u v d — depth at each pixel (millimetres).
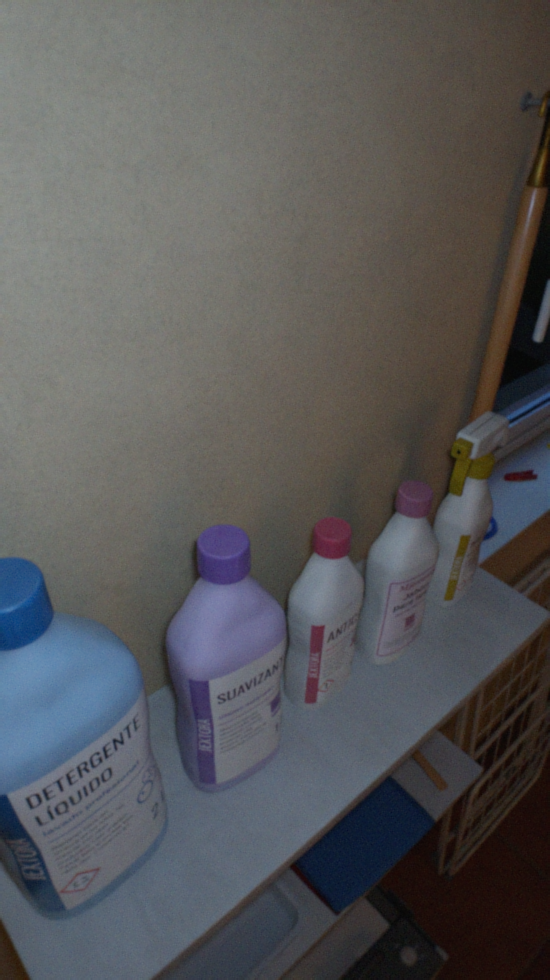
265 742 542
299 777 565
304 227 476
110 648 383
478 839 1760
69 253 366
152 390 455
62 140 333
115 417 445
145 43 336
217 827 527
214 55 365
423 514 561
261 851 512
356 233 516
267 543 644
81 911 462
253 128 406
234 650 445
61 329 386
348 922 1125
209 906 477
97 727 368
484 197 609
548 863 1705
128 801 436
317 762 577
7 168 322
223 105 384
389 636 634
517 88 563
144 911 473
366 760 579
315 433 609
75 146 339
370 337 595
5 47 294
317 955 1081
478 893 1643
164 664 625
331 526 521
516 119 584
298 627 554
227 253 441
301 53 402
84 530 475
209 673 444
